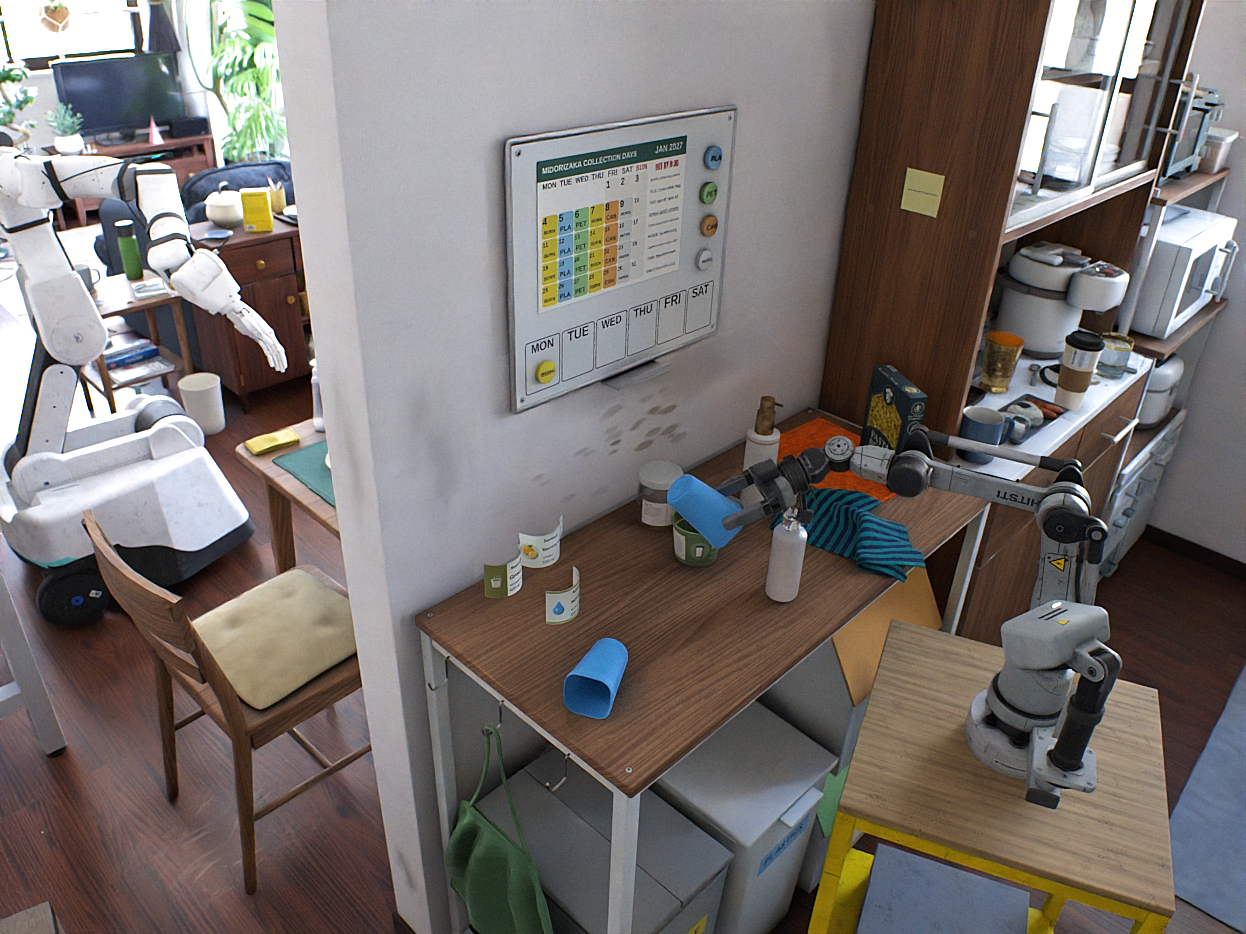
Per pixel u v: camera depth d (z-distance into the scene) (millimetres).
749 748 1716
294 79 1037
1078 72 1795
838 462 1292
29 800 2076
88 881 1909
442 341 1228
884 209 1765
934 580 1976
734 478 1340
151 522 2601
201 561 2748
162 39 5950
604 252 1371
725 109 1444
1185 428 2983
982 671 1515
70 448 2677
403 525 1299
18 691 2066
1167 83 2094
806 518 1331
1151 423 2767
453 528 1373
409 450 1256
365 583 1370
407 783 1536
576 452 1513
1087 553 1146
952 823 1251
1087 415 2069
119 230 3477
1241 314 2756
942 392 1813
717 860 1511
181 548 2679
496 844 1387
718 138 1462
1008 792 1300
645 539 1553
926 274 1751
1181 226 2446
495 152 1174
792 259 1763
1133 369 2278
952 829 1243
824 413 1975
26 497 2489
